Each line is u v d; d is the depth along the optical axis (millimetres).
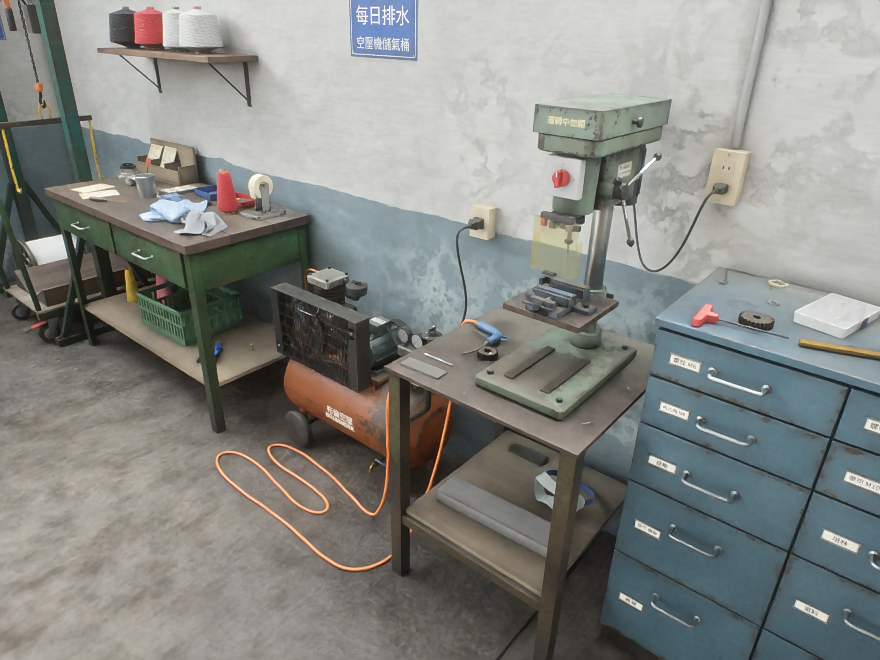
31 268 3342
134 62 3027
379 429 2083
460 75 1855
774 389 1156
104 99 3351
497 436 2155
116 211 2489
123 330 2824
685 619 1464
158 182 2942
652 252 1651
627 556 1517
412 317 2339
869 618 1180
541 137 1286
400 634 1697
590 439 1316
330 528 2048
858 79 1250
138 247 2390
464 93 1866
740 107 1387
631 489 1442
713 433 1226
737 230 1495
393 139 2109
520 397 1422
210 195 2648
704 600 1411
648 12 1463
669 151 1537
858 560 1158
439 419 2101
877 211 1302
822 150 1330
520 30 1685
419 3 1864
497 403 1433
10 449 2377
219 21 2502
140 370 2933
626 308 1754
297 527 2048
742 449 1235
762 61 1348
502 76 1766
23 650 1623
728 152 1411
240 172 2752
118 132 3370
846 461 1115
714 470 1289
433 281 2207
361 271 2441
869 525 1125
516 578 1563
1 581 1820
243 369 2535
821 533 1187
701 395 1254
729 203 1445
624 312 1762
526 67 1710
